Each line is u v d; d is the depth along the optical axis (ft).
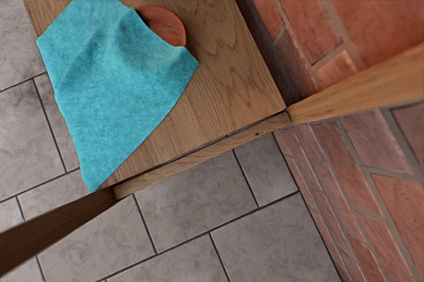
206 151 0.996
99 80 0.971
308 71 0.949
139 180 0.987
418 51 0.360
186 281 1.770
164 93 0.939
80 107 0.960
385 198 0.817
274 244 1.788
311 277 1.758
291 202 1.820
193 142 0.942
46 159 1.895
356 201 1.027
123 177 0.932
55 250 1.813
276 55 1.191
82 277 1.788
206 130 0.947
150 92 0.939
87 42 0.944
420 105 0.537
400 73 0.405
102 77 0.971
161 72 0.875
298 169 1.632
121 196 0.981
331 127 0.961
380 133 0.699
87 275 1.790
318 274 1.759
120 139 0.941
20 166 1.891
